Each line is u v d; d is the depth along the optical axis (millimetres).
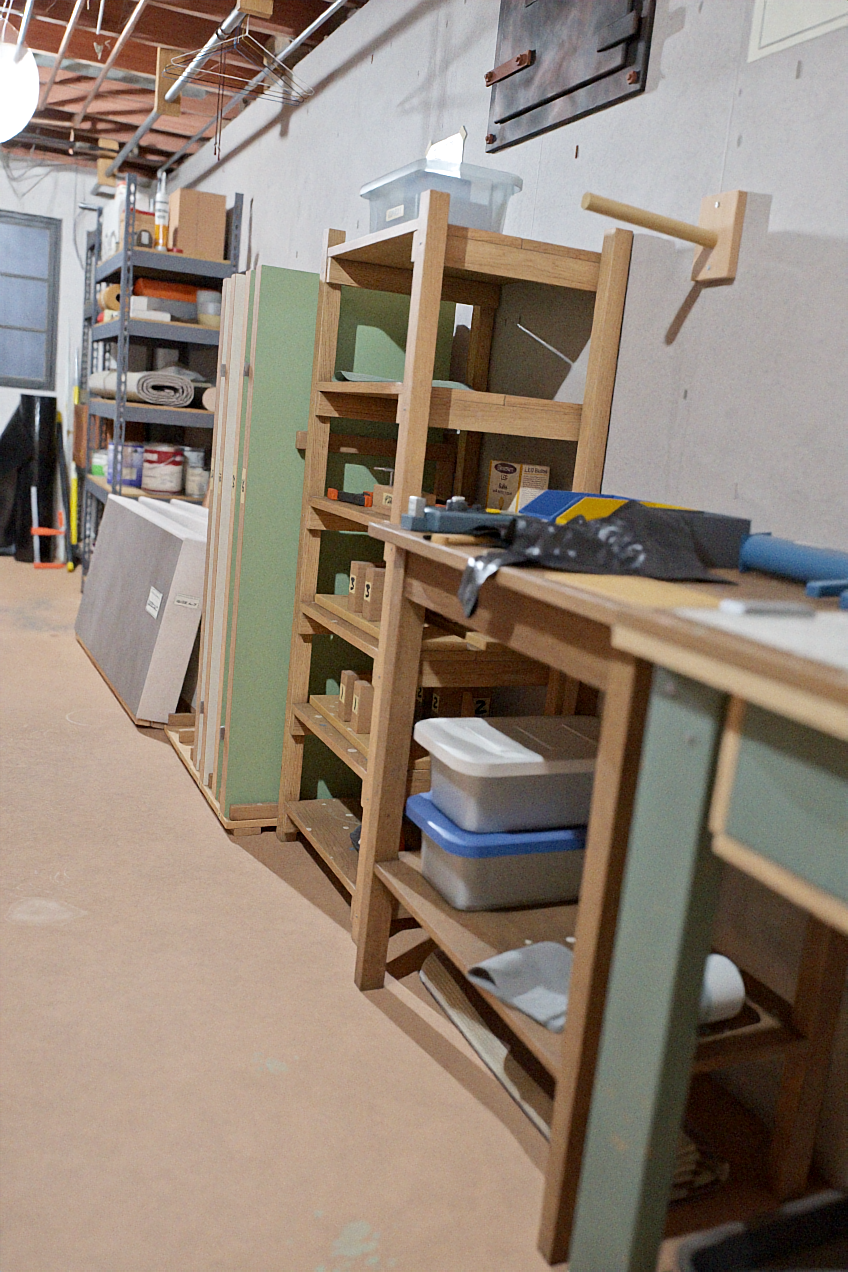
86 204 5774
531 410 1923
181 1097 1495
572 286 1904
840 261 1456
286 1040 1658
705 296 1714
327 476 2366
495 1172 1407
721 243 1652
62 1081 1502
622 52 1889
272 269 2220
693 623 897
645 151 1866
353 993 1814
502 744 1631
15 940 1872
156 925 1979
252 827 2441
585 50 1998
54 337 5961
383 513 1999
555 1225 1243
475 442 2406
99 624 3802
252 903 2107
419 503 1640
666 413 1804
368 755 1933
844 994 1432
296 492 2344
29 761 2776
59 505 6118
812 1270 1014
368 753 2016
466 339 2495
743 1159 1482
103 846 2301
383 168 2982
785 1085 1392
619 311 1910
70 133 5533
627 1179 983
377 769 1761
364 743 2055
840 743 761
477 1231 1299
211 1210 1289
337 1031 1696
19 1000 1690
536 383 2199
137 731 3118
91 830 2379
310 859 2344
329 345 2223
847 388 1442
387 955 1956
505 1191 1373
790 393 1540
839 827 760
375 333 2342
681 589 1242
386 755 1736
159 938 1932
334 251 2141
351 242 2052
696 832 903
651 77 1852
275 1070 1579
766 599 1261
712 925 931
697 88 1738
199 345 4903
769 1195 1413
